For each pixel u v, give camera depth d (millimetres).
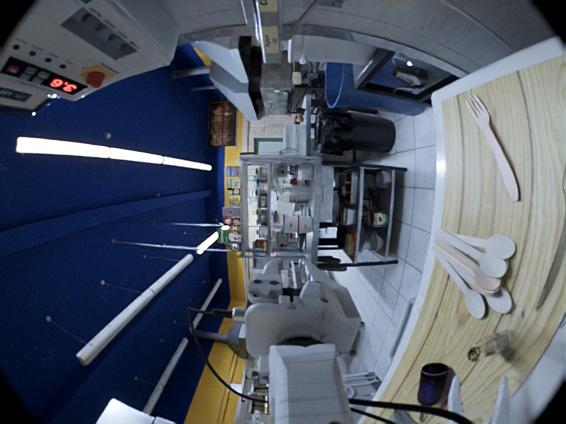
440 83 465
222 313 119
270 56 275
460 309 210
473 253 194
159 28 208
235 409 2623
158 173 3478
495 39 141
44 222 971
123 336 1916
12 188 634
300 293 109
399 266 1730
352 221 1733
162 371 2843
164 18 208
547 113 63
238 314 118
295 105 4843
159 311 3284
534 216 103
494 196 168
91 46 146
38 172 952
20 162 697
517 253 126
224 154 6020
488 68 130
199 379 3251
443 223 278
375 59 443
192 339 4545
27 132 710
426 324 284
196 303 5211
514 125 118
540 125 78
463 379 150
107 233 2124
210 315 5773
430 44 264
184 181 4686
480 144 184
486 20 114
